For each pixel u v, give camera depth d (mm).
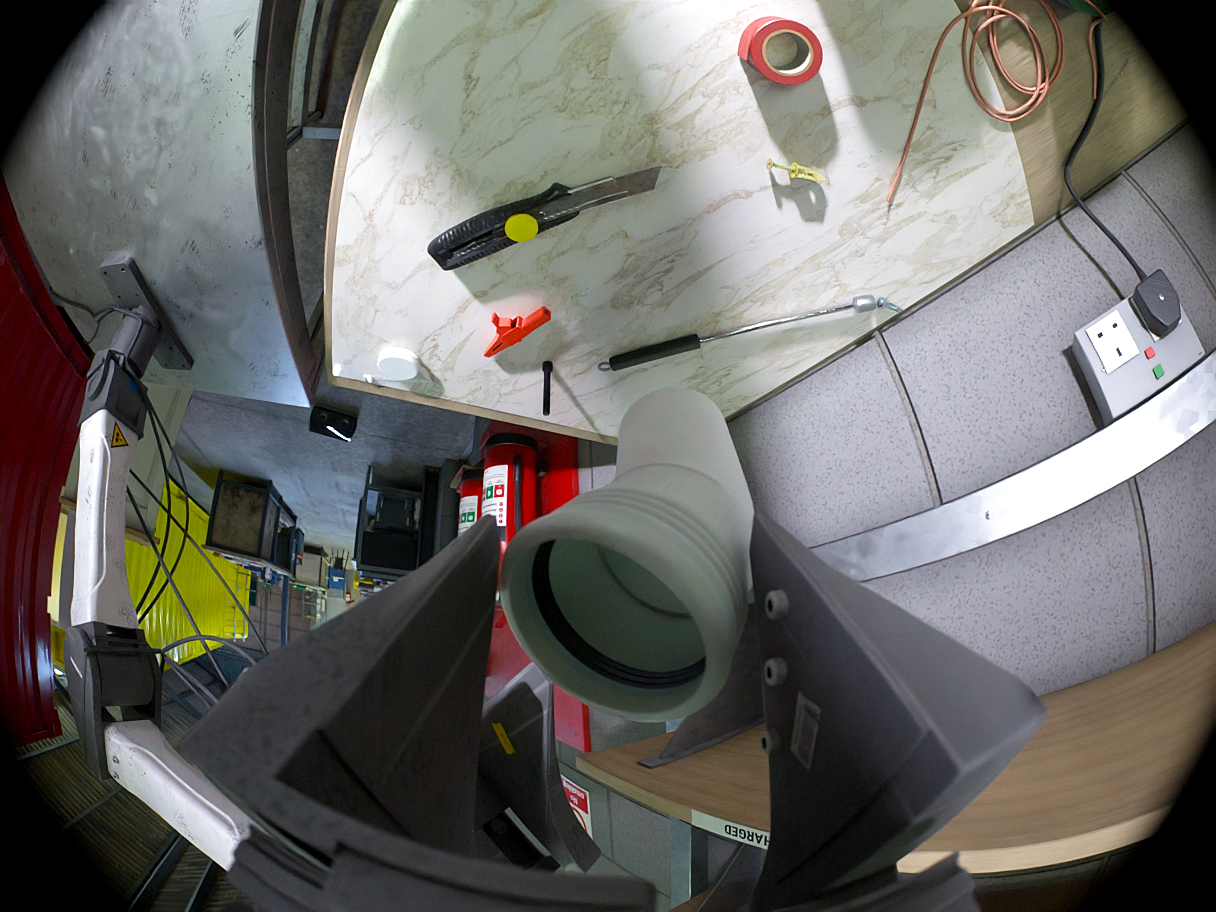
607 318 381
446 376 450
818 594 59
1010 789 73
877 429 384
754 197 250
